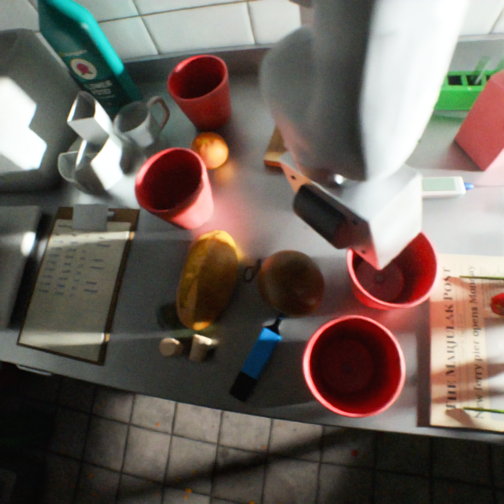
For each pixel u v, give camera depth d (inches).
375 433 43.83
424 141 19.73
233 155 21.90
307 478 43.48
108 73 21.37
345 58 5.37
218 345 18.04
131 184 22.75
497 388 14.66
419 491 40.43
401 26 4.94
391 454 42.54
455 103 19.48
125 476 47.74
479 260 16.73
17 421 47.42
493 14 17.85
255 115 22.71
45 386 55.03
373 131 6.46
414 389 15.51
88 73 21.11
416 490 40.53
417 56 5.46
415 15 4.88
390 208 10.10
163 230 21.02
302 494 42.89
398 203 10.20
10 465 47.80
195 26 21.11
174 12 20.23
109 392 52.63
